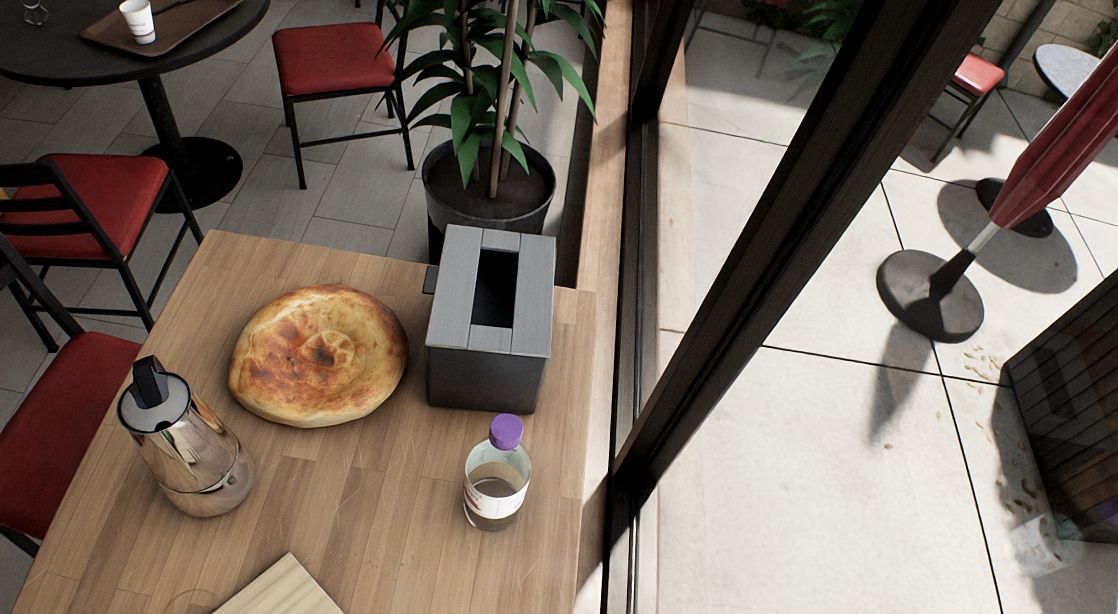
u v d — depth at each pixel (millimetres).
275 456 760
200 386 796
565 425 848
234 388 772
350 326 847
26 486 939
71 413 1020
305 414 763
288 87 2108
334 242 2318
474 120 1729
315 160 2555
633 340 1837
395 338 836
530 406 822
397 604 685
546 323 749
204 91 2712
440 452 798
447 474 782
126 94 2630
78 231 1484
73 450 985
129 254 1662
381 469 773
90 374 1069
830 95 696
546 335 739
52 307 1053
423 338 894
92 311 1759
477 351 719
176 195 1926
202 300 872
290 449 768
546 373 892
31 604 610
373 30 2370
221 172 2405
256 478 740
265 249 942
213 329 848
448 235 807
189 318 851
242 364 784
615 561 1453
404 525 737
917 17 606
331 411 763
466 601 699
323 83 2140
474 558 728
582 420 857
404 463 782
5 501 921
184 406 572
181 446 589
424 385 850
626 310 1900
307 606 659
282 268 926
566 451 826
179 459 599
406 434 805
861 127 712
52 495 940
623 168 2354
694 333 1080
